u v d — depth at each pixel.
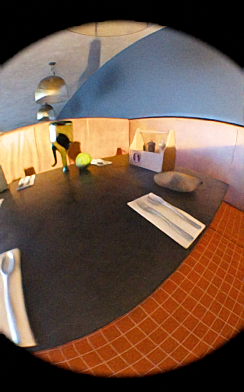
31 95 2.030
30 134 0.872
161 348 0.166
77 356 0.139
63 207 0.346
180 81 0.767
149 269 0.180
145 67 0.940
